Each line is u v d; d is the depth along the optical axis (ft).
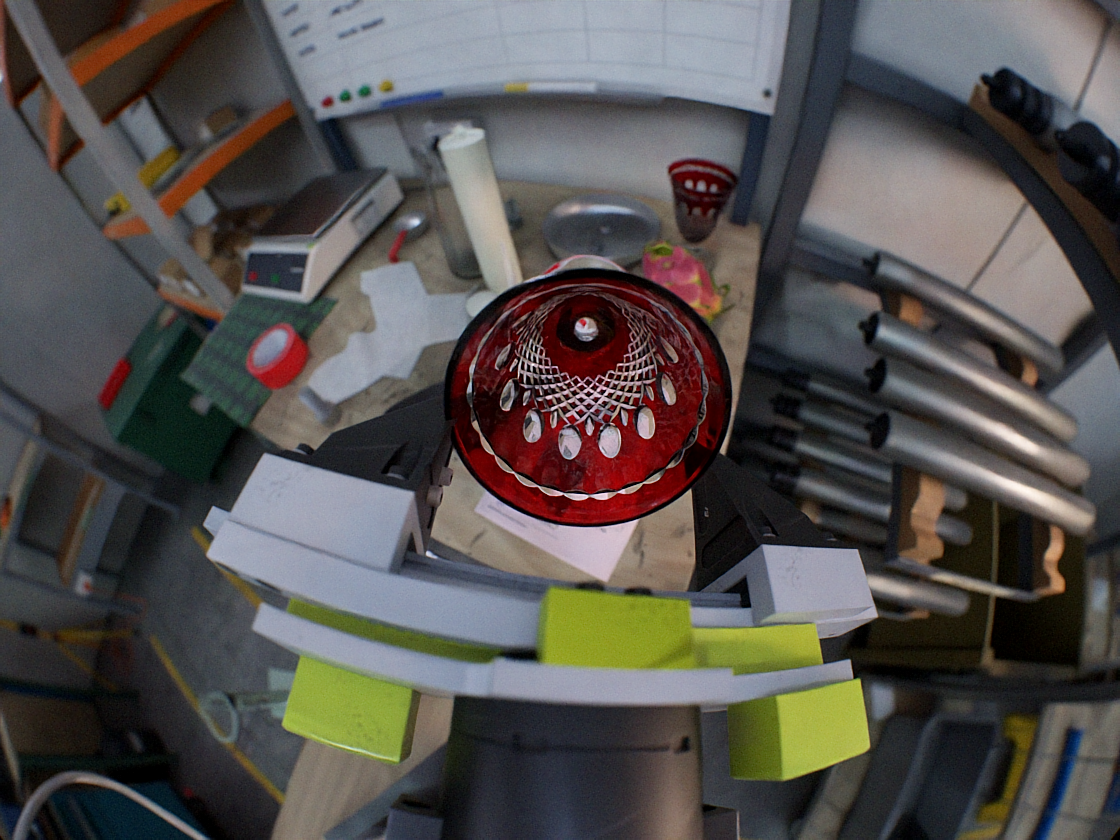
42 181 1.604
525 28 1.246
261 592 4.056
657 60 1.217
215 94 2.026
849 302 1.992
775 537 0.332
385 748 0.205
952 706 1.971
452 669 0.201
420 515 0.319
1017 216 0.908
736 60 1.078
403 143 2.278
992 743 1.208
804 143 1.253
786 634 0.278
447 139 1.144
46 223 1.952
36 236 1.858
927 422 1.073
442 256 1.924
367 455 0.315
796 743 0.177
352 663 0.187
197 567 4.269
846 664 0.234
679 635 0.209
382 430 0.356
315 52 1.501
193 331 3.923
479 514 1.256
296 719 0.198
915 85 0.751
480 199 1.263
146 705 3.040
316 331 1.794
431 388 1.385
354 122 2.185
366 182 1.947
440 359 1.584
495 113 1.893
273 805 2.551
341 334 1.750
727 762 2.725
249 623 3.844
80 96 0.552
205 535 4.523
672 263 1.316
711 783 2.634
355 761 0.817
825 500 1.931
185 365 3.958
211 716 3.127
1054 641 1.214
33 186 1.489
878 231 1.520
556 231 1.878
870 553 2.546
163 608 3.932
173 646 3.623
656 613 0.217
